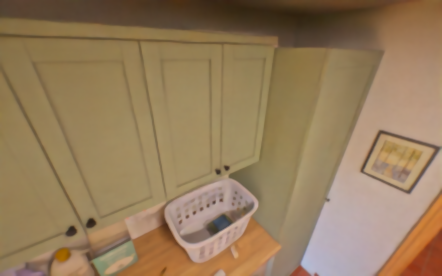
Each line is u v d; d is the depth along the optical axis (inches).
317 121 33.36
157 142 27.95
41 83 18.14
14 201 20.84
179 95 27.35
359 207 51.47
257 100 37.63
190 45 25.09
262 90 36.88
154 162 29.02
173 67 25.23
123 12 29.52
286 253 58.07
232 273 41.97
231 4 38.91
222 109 32.80
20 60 16.74
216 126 33.57
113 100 22.60
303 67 30.97
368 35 40.53
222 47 28.21
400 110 39.31
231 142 38.09
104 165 25.04
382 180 44.68
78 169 23.09
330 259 64.06
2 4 22.57
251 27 44.52
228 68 30.12
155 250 46.41
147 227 50.10
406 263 45.16
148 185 30.44
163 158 29.70
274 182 44.13
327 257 64.91
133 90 23.17
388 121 41.44
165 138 28.48
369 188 48.14
